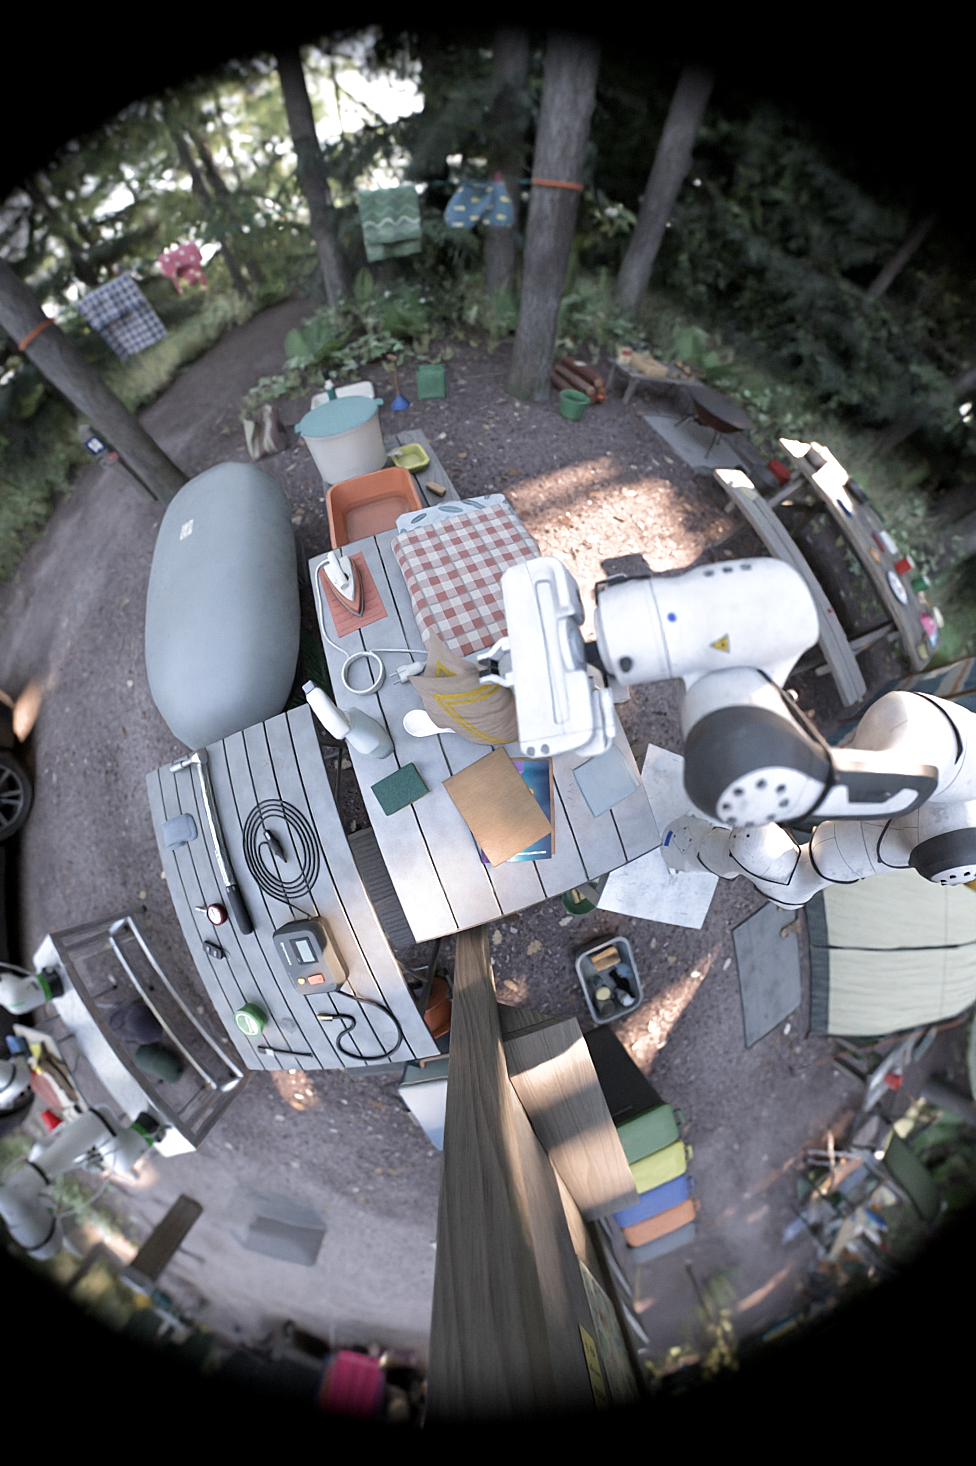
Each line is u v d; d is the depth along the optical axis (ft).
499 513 2.302
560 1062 1.243
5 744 3.541
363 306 6.616
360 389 5.800
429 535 2.258
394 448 4.074
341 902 2.105
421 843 2.116
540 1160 0.842
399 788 2.081
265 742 2.303
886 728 0.508
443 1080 2.564
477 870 2.083
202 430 6.494
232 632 2.742
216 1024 3.616
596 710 0.917
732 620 0.593
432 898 2.046
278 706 3.195
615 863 2.082
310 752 2.291
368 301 6.512
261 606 2.941
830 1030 2.882
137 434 3.516
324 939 1.874
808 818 0.526
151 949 3.521
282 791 2.235
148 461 4.138
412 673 2.243
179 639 2.660
